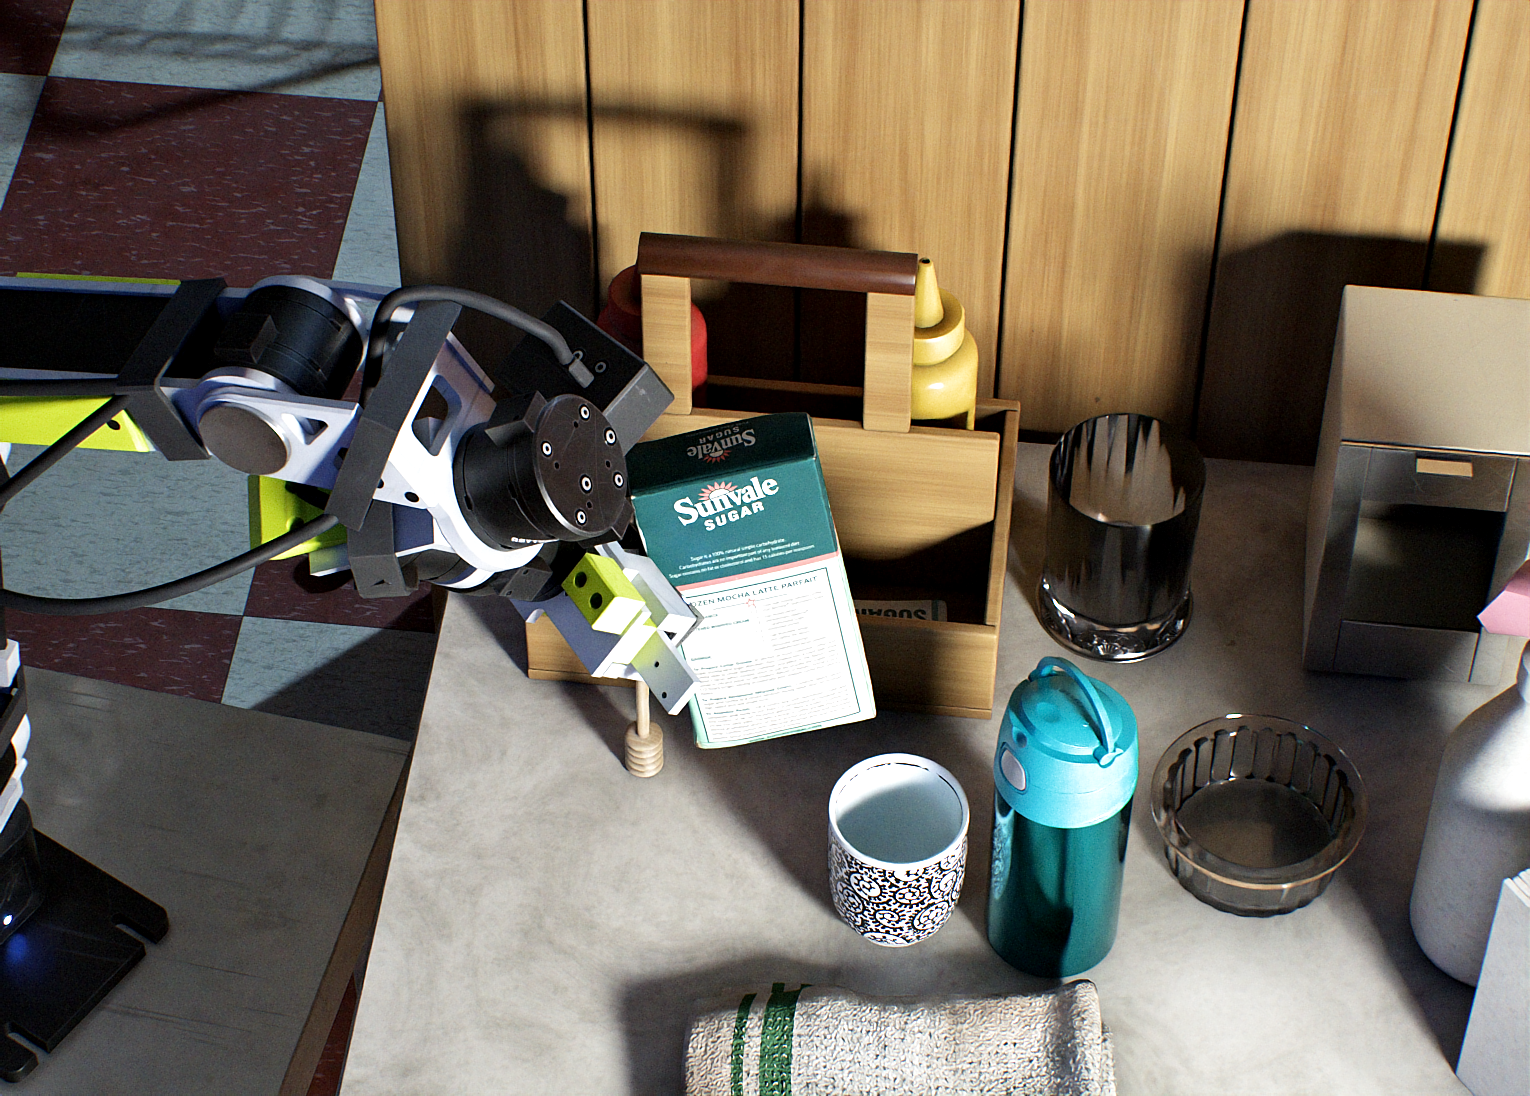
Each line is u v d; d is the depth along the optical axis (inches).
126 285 67.51
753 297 85.35
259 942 82.38
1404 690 82.07
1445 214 80.98
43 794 85.00
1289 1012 76.83
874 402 79.38
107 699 86.70
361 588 66.83
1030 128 80.58
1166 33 78.19
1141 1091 75.67
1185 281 83.37
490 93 81.70
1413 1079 75.79
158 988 81.65
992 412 83.81
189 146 136.70
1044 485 85.94
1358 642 81.18
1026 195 82.03
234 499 125.91
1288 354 84.65
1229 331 84.34
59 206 134.81
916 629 79.74
